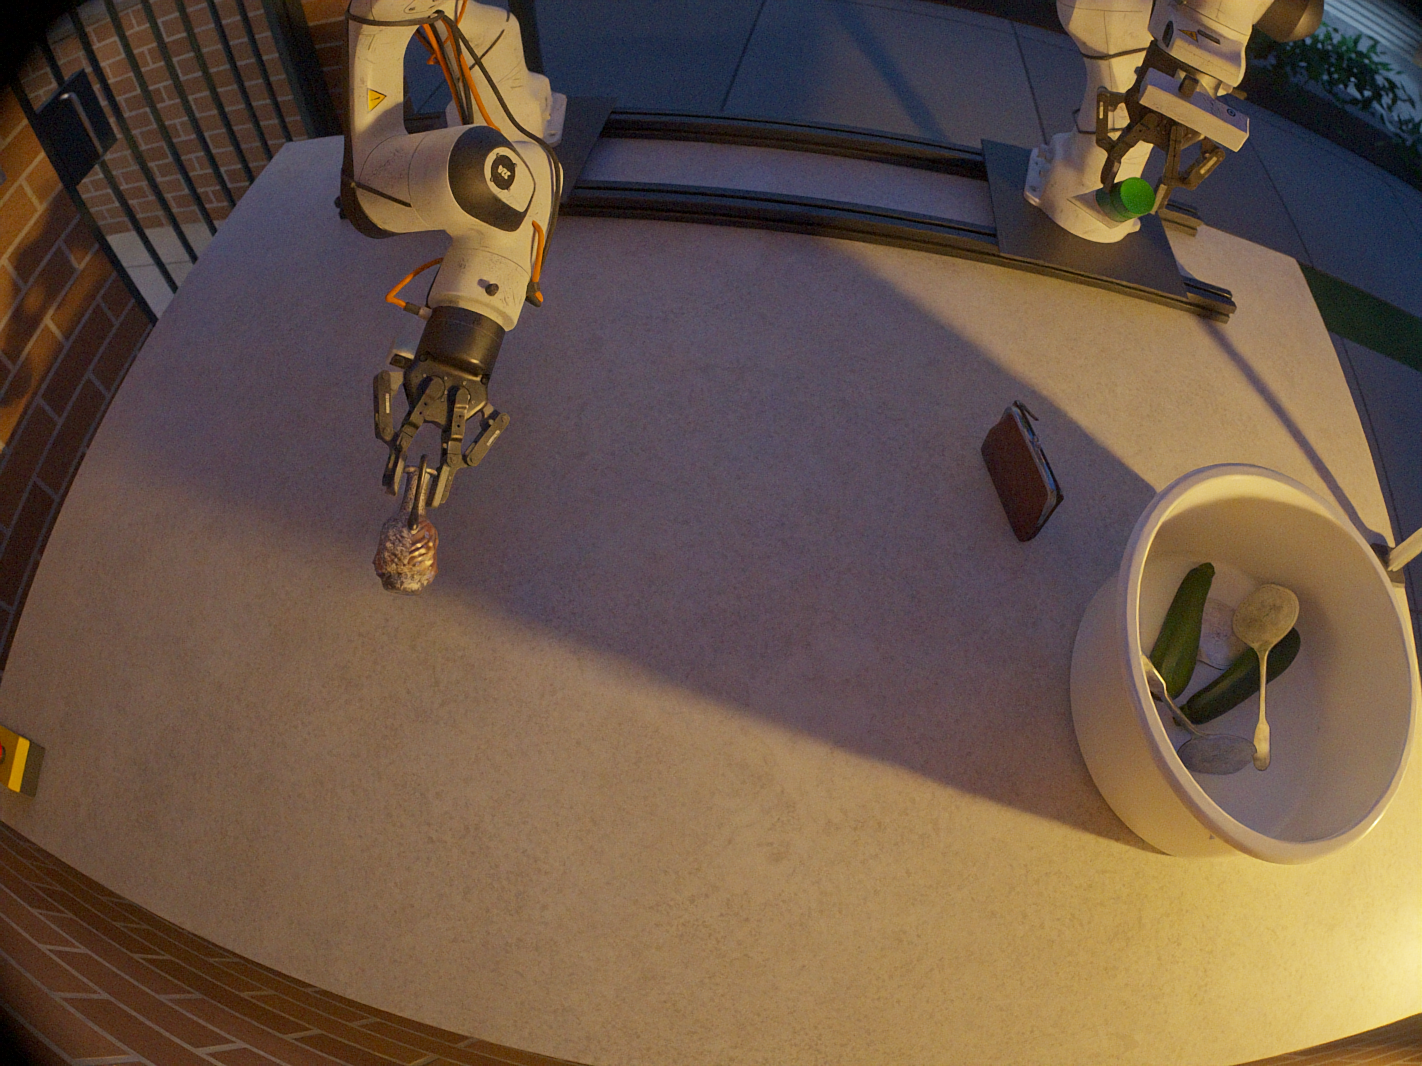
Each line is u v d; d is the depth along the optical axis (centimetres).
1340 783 61.7
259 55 142.5
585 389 87.9
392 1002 58.4
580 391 87.8
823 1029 59.5
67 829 61.1
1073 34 74.0
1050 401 89.6
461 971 60.4
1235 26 42.9
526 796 68.1
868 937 63.4
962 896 65.0
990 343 93.2
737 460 84.2
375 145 57.9
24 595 98.9
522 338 91.2
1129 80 75.2
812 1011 60.3
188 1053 43.0
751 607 76.9
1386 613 61.6
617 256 97.8
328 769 67.8
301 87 164.6
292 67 157.1
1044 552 80.5
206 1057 44.3
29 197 79.2
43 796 62.3
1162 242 99.1
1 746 57.8
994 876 65.8
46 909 57.3
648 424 85.9
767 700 72.9
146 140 186.8
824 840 67.3
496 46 83.3
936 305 95.6
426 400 64.0
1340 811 57.0
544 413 86.3
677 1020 59.6
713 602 77.0
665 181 105.3
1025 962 62.1
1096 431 88.0
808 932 63.5
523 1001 59.6
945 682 74.0
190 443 84.2
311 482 81.8
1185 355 94.9
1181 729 71.5
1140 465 86.1
